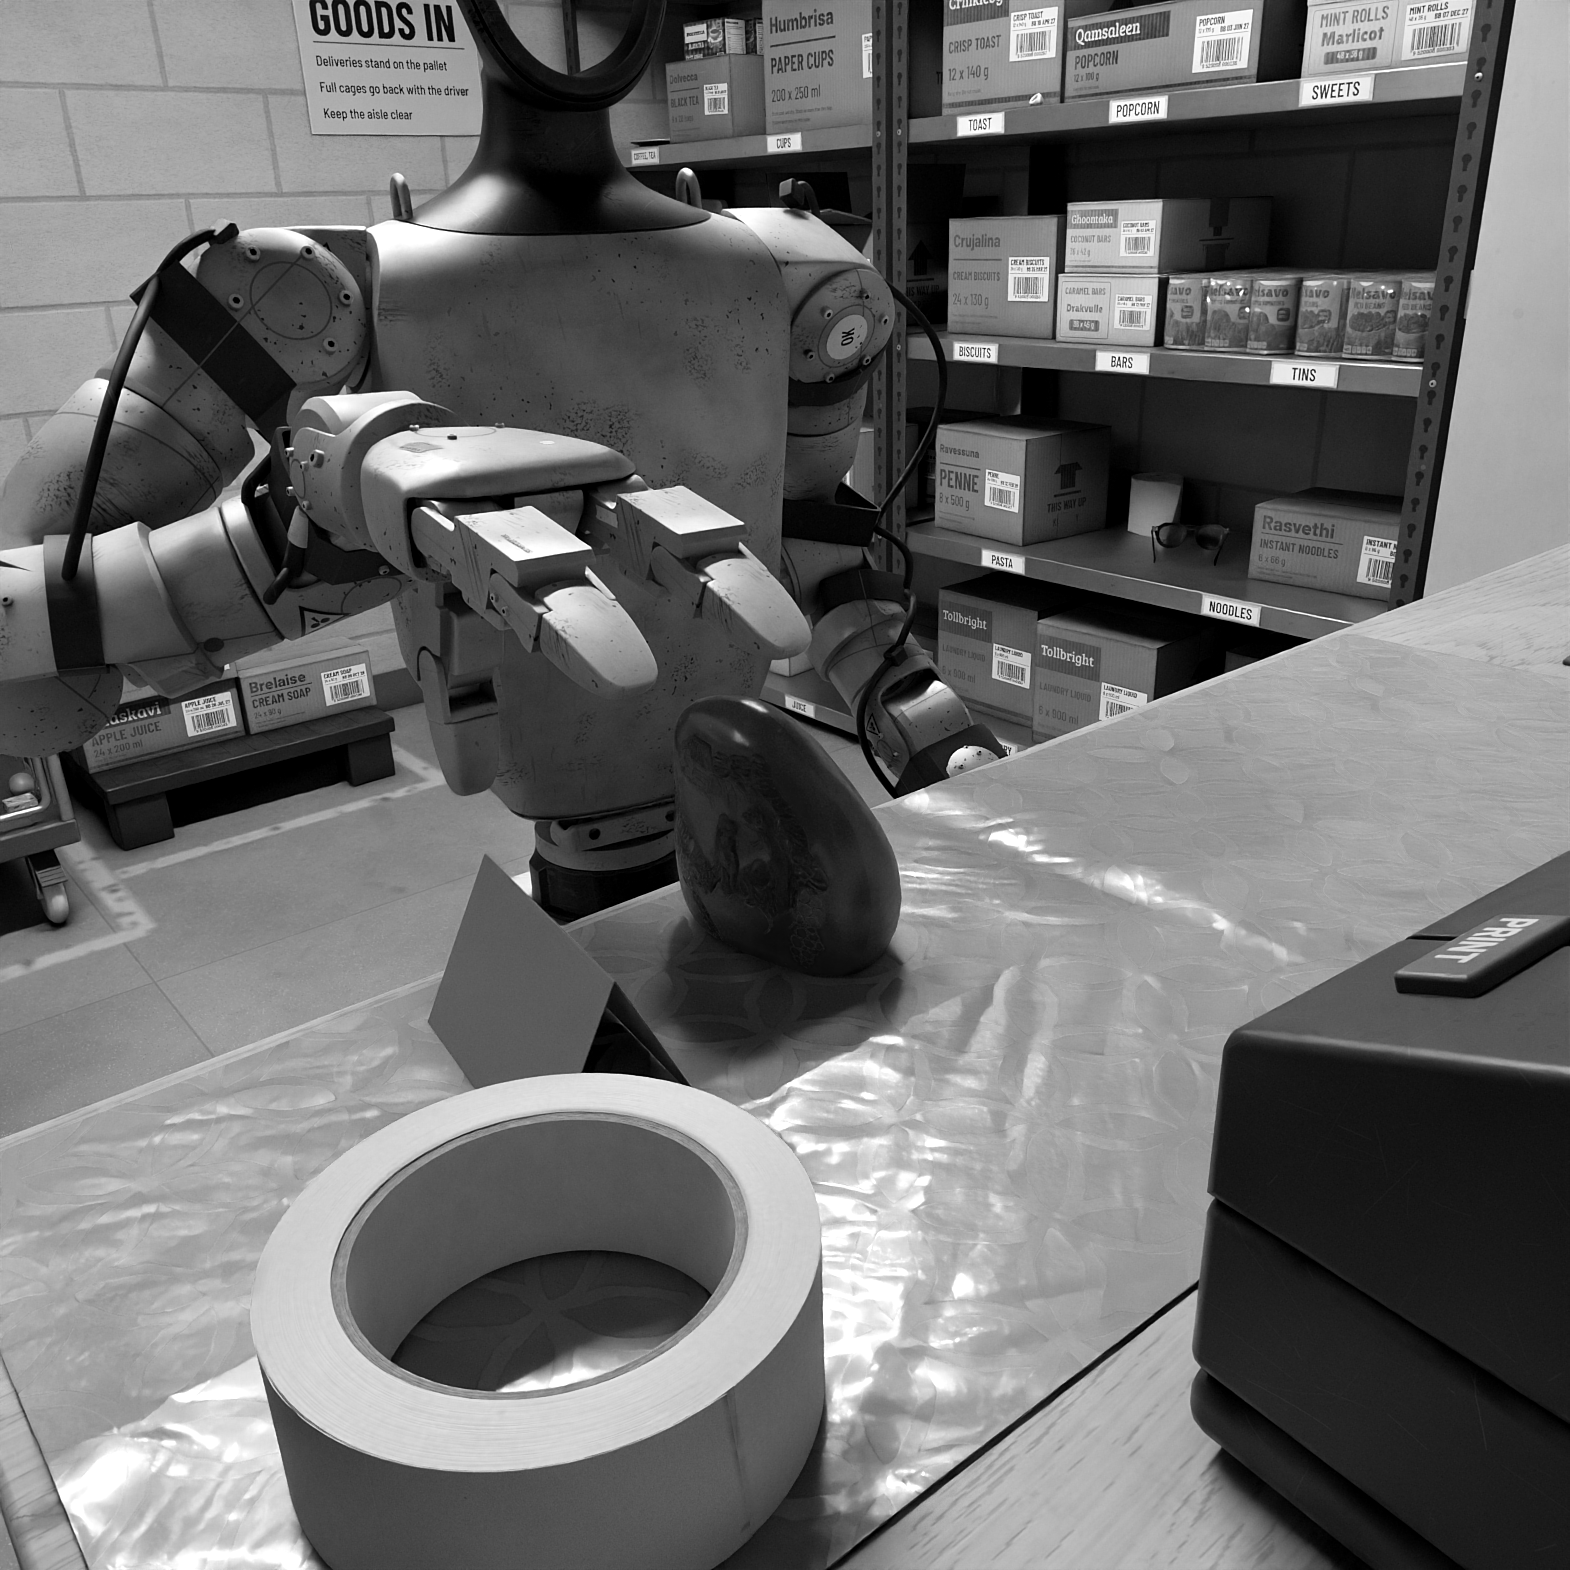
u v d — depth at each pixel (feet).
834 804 1.386
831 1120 1.196
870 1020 1.340
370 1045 1.330
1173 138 8.500
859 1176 1.126
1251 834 1.702
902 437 8.916
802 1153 1.155
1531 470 5.860
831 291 2.284
